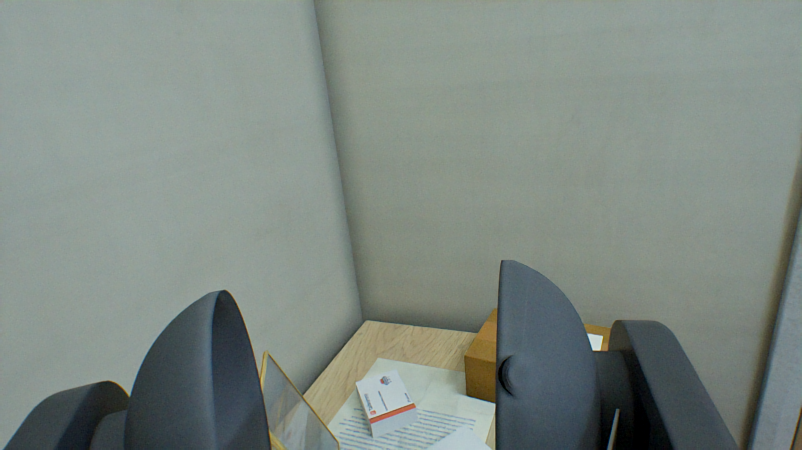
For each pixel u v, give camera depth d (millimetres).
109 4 389
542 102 623
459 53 634
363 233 794
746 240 606
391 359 718
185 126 467
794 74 526
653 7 545
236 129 535
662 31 551
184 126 466
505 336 50
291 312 652
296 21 635
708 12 530
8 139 325
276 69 599
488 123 657
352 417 604
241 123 543
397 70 670
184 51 462
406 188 736
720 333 662
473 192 702
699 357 685
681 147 590
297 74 642
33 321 345
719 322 657
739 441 715
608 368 59
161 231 446
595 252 677
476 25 614
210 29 493
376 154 730
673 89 569
